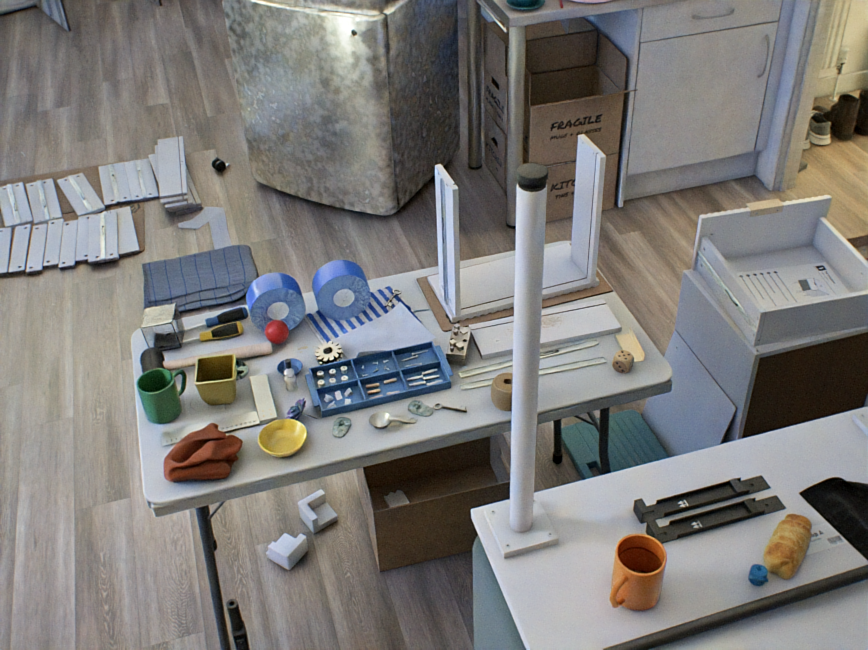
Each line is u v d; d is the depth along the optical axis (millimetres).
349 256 3948
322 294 2365
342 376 2267
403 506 2604
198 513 2264
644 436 3072
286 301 2354
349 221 4150
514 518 1691
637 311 3615
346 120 3883
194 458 1997
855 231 3977
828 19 3792
